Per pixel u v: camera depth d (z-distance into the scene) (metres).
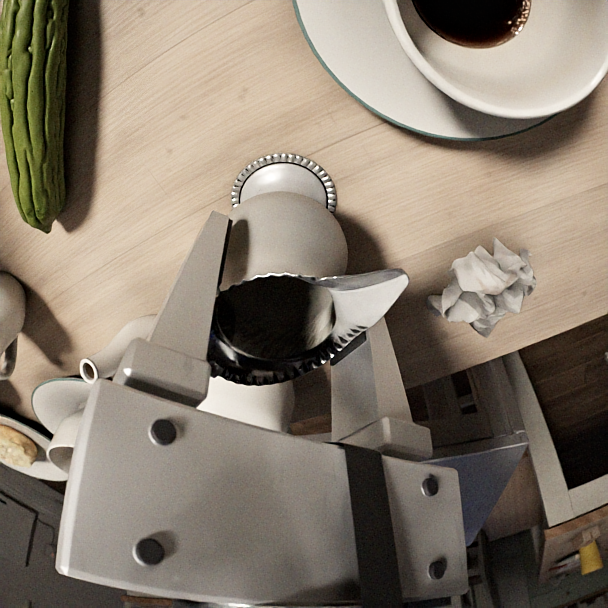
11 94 0.146
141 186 0.229
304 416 0.388
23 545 2.004
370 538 0.103
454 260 0.245
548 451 1.007
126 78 0.183
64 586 2.182
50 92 0.157
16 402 0.385
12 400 0.383
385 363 0.165
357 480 0.114
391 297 0.151
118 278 0.275
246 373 0.185
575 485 2.597
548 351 1.498
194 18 0.164
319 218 0.180
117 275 0.273
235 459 0.100
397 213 0.245
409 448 0.142
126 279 0.276
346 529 0.106
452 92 0.130
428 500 0.127
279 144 0.215
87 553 0.069
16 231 0.242
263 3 0.161
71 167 0.216
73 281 0.275
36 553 2.122
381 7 0.155
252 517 0.094
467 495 0.519
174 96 0.193
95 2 0.150
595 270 0.272
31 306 0.290
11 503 2.071
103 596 2.429
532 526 1.705
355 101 0.198
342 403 0.169
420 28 0.148
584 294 0.288
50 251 0.256
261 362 0.187
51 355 0.330
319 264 0.171
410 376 0.350
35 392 0.338
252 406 0.248
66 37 0.150
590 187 0.225
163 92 0.191
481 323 0.277
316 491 0.108
